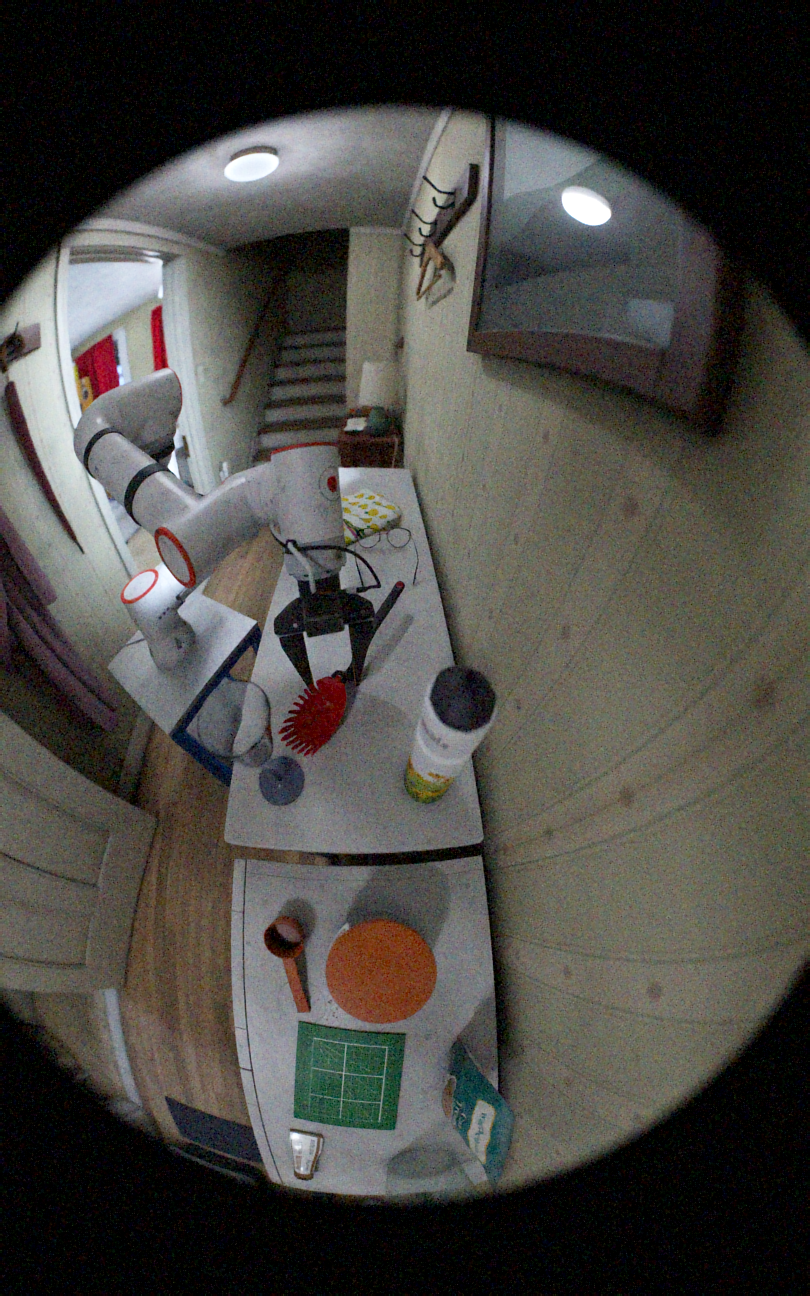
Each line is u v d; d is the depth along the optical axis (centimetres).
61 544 59.3
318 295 214.3
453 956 27.1
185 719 62.5
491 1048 18.2
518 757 30.7
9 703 38.7
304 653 40.7
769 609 5.6
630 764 14.7
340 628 32.3
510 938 26.3
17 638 42.5
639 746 14.1
